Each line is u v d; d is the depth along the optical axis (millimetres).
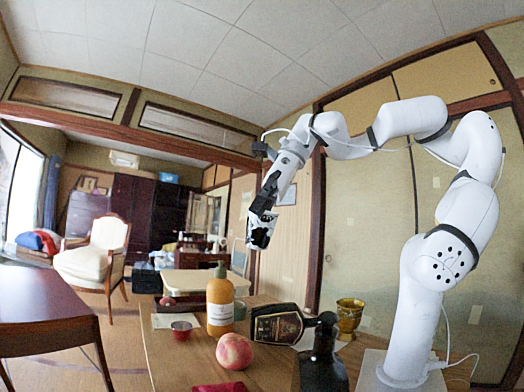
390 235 1202
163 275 1520
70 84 1258
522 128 452
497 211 167
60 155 2711
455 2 500
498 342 354
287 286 1869
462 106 797
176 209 3881
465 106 779
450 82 866
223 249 3165
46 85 1087
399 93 1217
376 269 1230
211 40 1268
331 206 1682
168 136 1947
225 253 2904
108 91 1542
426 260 215
